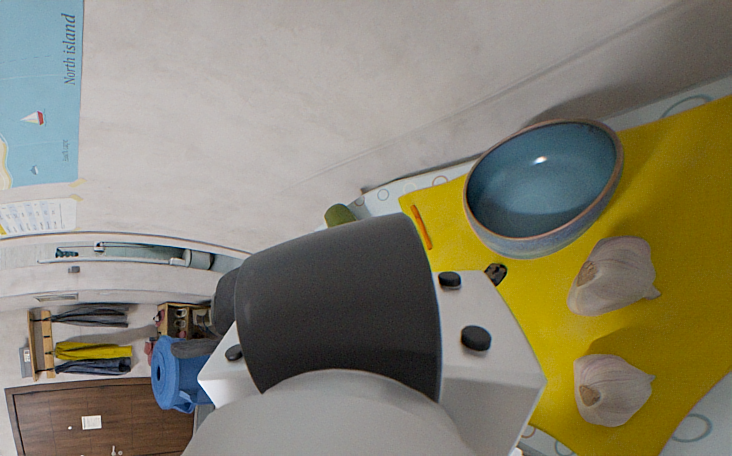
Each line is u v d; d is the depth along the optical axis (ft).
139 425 9.579
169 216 1.668
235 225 1.706
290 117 0.344
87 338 7.692
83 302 6.783
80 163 0.867
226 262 5.971
